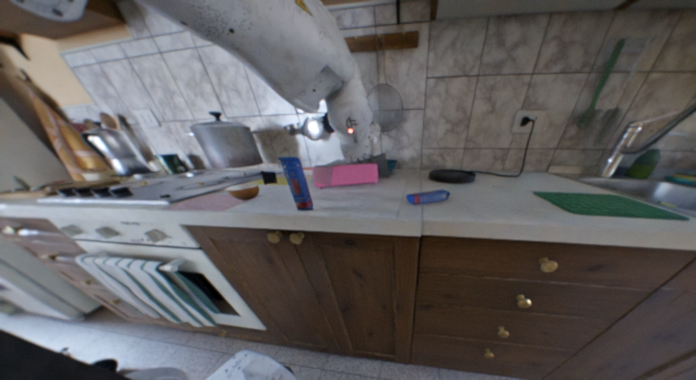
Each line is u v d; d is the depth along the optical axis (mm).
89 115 877
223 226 452
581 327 501
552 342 561
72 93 830
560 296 442
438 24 563
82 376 214
